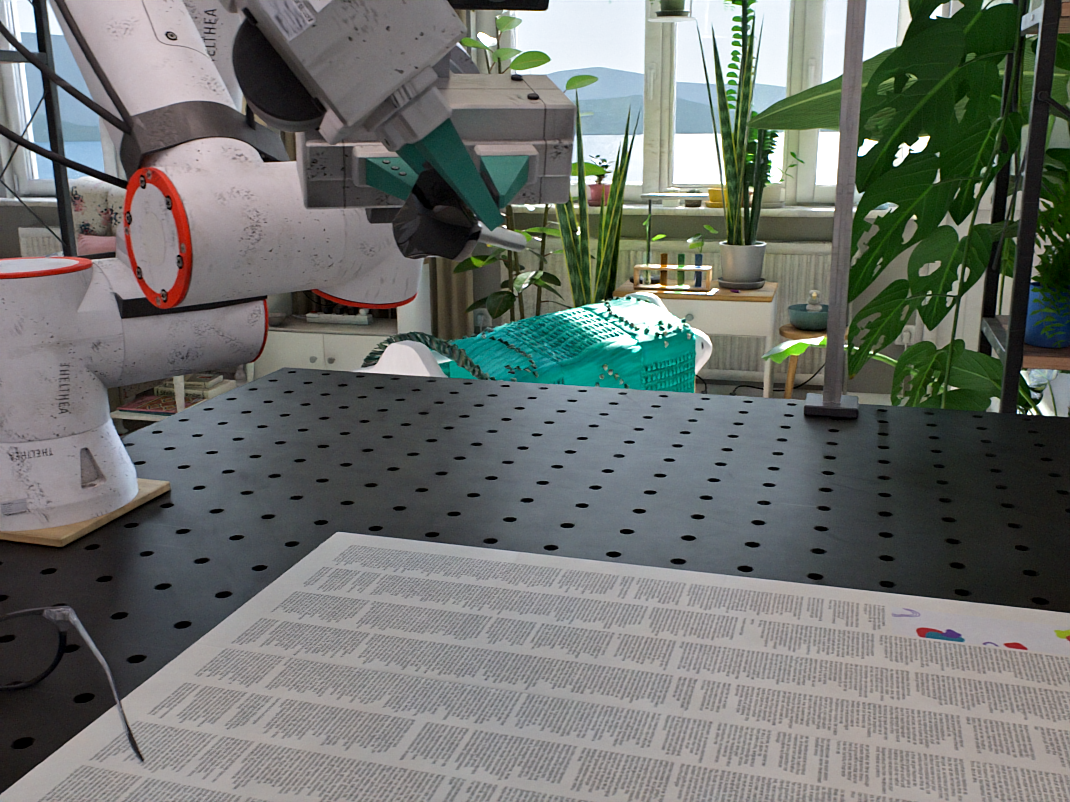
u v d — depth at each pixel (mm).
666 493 990
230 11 383
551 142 515
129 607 770
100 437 935
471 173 377
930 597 772
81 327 900
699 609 757
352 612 758
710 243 4545
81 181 4985
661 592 784
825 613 748
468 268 4452
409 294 707
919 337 4324
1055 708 626
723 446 1128
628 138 4309
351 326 4598
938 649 696
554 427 1204
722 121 4004
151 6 644
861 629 725
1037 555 843
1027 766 571
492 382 1412
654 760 580
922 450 1108
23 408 885
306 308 4978
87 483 928
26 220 5626
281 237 615
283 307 4829
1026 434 1158
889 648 698
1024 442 1131
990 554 846
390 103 342
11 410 884
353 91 335
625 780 563
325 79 333
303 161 496
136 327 932
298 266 632
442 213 398
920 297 1499
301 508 962
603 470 1059
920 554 847
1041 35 1316
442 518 935
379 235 663
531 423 1221
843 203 1194
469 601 773
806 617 743
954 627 726
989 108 1690
